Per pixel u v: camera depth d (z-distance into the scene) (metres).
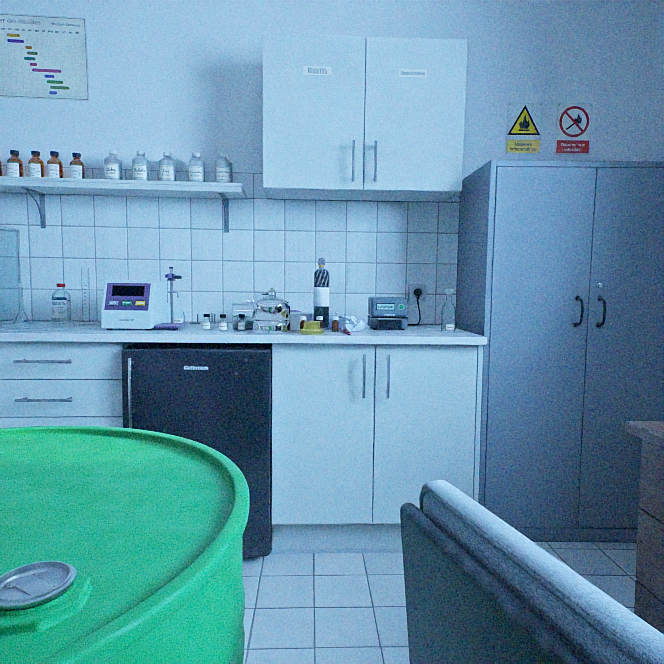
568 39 2.600
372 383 2.093
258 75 2.556
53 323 2.451
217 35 2.533
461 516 0.484
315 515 2.129
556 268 2.235
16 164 2.432
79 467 0.629
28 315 2.608
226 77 2.551
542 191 2.205
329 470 2.116
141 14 2.513
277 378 2.076
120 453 0.680
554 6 2.584
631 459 2.318
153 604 0.349
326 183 2.315
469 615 0.427
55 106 2.532
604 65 2.617
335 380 2.086
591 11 2.593
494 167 2.189
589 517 2.333
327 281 2.270
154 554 0.431
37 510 0.513
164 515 0.501
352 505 2.132
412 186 2.330
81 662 0.304
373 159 2.314
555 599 0.371
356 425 2.105
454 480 2.140
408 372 2.095
